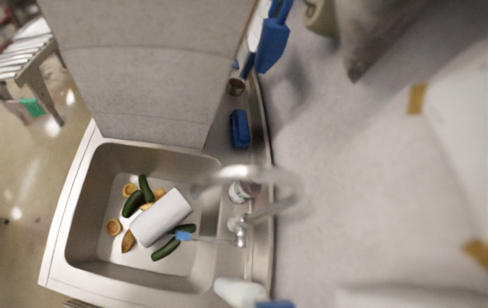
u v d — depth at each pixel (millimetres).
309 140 354
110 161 737
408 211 124
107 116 513
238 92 711
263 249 439
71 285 444
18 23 2392
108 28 255
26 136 1579
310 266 286
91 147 616
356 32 151
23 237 1208
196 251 730
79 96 1785
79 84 395
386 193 157
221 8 201
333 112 273
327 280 232
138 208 793
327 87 286
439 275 79
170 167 731
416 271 101
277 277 387
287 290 333
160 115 485
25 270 1112
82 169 583
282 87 487
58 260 469
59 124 1581
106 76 369
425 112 105
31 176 1412
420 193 112
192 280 611
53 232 496
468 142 67
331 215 262
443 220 85
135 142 626
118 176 846
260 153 563
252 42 631
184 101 422
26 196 1340
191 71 336
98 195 696
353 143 224
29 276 1098
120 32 263
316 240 288
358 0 117
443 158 89
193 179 797
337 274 215
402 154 137
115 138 627
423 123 109
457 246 70
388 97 152
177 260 716
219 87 362
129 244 695
